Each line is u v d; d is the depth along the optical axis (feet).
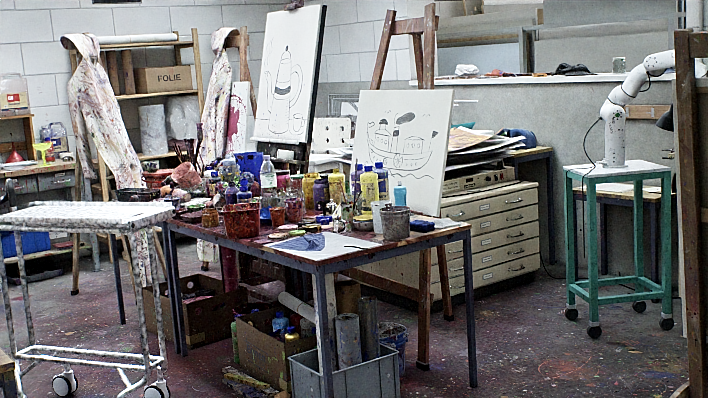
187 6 23.422
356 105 23.425
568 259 14.369
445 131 12.695
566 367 12.516
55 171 19.833
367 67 22.928
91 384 13.167
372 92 14.490
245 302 15.126
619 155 13.563
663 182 13.340
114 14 22.197
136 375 13.420
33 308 17.743
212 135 18.907
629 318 14.496
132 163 17.568
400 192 12.119
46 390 13.047
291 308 13.392
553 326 14.358
